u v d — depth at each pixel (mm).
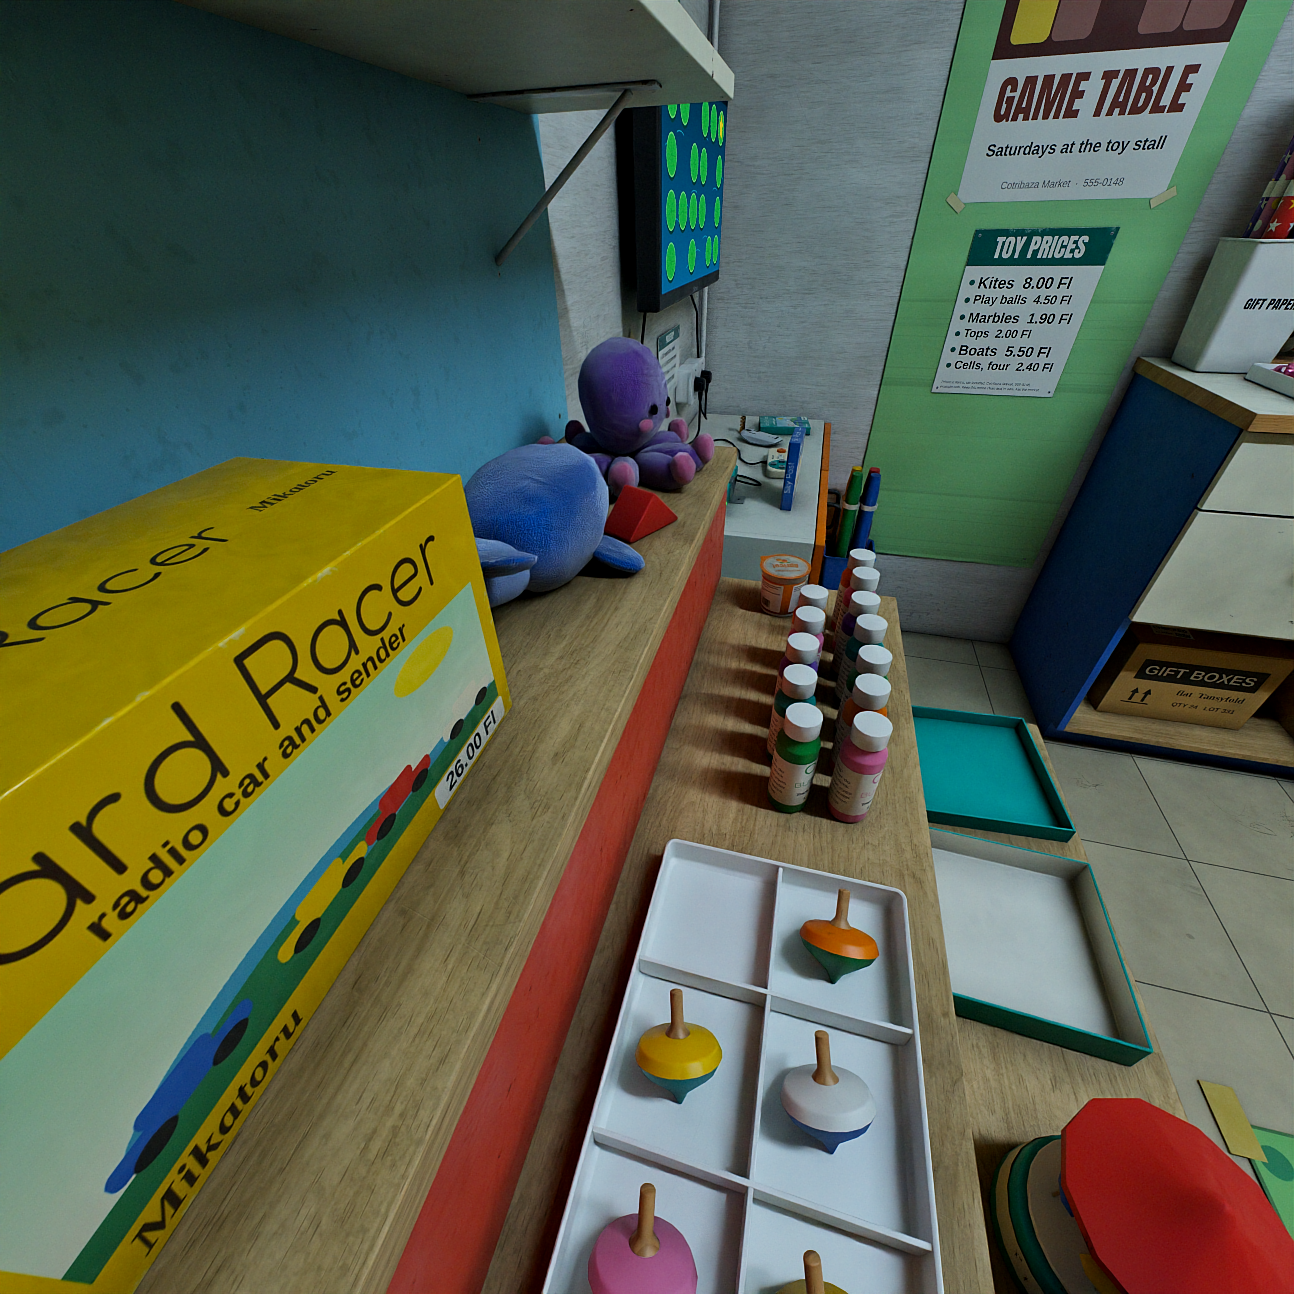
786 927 439
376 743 232
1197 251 1267
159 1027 158
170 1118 166
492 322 582
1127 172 1219
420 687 257
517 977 248
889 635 747
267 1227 173
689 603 619
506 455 435
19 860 122
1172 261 1282
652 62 405
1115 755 1551
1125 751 1562
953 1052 375
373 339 431
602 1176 327
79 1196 144
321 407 395
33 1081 130
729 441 1490
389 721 239
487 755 324
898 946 421
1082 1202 358
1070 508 1648
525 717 349
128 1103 153
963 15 1150
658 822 522
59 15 238
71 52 243
